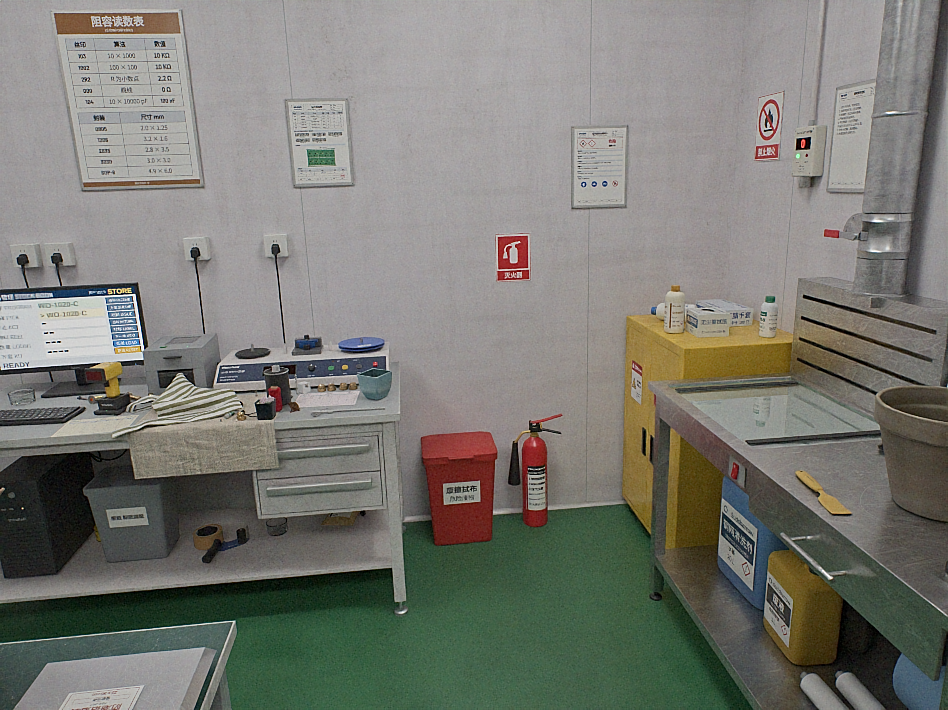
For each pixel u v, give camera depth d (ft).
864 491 4.583
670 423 6.861
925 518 4.204
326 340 8.975
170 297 8.603
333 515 8.522
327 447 6.941
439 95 8.382
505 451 9.675
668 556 7.548
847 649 5.991
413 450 9.506
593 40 8.435
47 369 7.937
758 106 8.364
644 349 8.599
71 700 2.989
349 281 8.818
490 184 8.723
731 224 9.235
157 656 3.258
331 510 7.202
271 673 6.757
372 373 7.573
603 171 8.825
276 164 8.358
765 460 5.128
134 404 7.238
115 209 8.269
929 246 5.796
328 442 7.010
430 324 9.087
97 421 6.982
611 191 8.902
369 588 8.133
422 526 9.567
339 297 8.854
